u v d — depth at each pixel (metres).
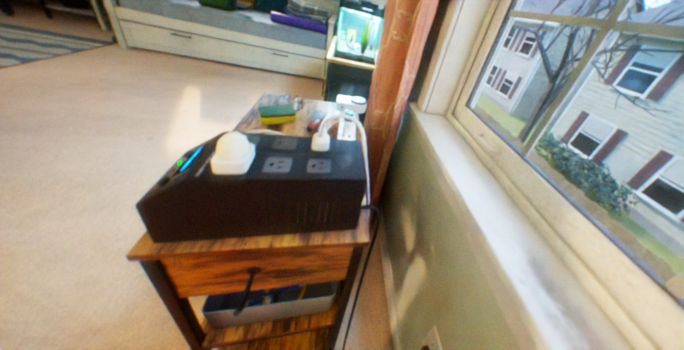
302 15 2.662
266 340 0.670
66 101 1.378
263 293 0.576
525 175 0.454
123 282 0.738
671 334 0.249
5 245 0.742
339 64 1.101
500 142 0.531
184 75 2.032
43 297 0.665
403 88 0.710
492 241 0.354
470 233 0.443
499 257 0.331
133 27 2.108
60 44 1.935
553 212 0.391
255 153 0.337
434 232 0.609
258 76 2.427
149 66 2.010
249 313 0.504
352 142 0.429
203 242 0.335
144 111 1.480
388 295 0.879
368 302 0.867
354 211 0.384
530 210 0.424
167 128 1.399
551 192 0.398
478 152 0.590
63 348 0.597
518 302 0.288
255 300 0.559
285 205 0.336
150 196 0.274
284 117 0.651
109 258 0.782
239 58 2.444
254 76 2.401
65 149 1.098
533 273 0.322
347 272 0.462
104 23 2.395
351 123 0.707
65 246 0.780
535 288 0.303
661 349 0.255
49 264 0.730
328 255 0.416
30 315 0.630
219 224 0.323
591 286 0.317
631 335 0.272
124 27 2.094
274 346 0.663
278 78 2.519
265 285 0.424
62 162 1.037
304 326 0.560
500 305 0.353
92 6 2.354
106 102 1.462
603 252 0.316
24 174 0.949
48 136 1.136
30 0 2.557
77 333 0.624
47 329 0.617
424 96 0.746
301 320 0.569
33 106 1.278
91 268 0.748
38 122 1.193
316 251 0.401
